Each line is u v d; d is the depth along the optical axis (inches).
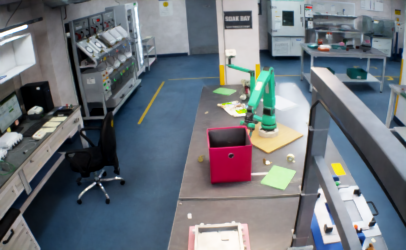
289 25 299.50
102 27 217.53
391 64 300.72
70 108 135.49
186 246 58.99
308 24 296.89
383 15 319.02
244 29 139.31
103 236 104.85
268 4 312.66
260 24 343.24
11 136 105.06
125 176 141.48
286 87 141.67
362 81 223.40
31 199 116.63
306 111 115.23
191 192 75.66
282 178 77.19
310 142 28.05
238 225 60.71
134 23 268.17
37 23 142.60
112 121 118.52
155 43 362.65
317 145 27.59
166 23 350.63
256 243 58.22
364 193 114.38
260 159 87.16
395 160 12.11
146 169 146.20
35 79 149.88
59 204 122.28
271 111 94.09
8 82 122.56
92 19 197.07
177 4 339.38
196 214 67.99
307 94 223.00
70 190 131.98
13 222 78.93
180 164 148.58
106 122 112.29
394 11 314.02
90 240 102.67
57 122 122.83
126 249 98.92
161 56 369.53
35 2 135.54
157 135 178.42
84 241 102.05
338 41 342.52
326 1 319.64
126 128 190.04
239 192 74.25
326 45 232.50
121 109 220.38
